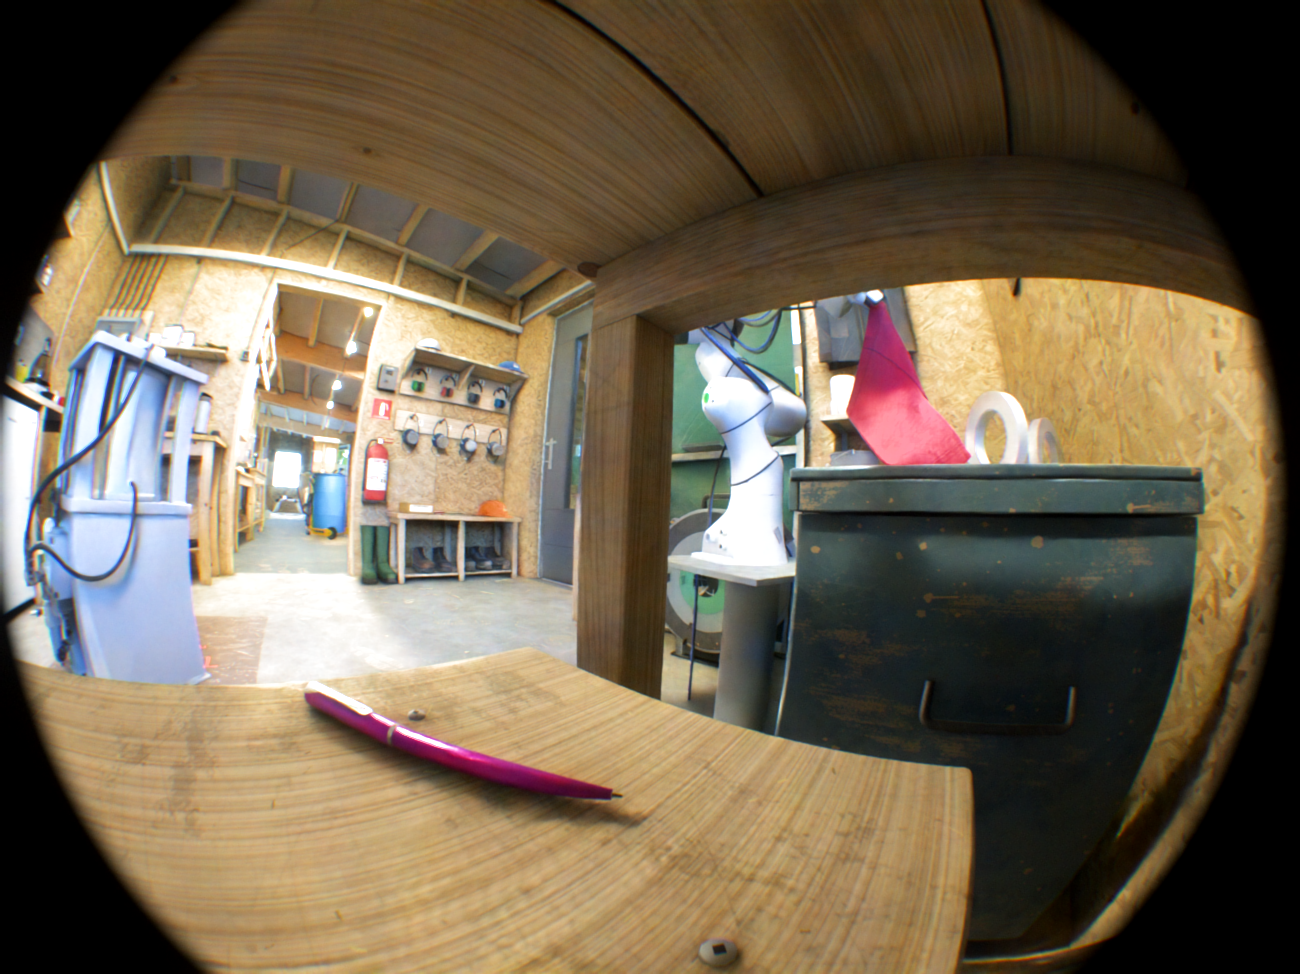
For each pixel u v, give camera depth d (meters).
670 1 0.053
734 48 0.075
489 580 2.667
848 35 0.052
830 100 0.093
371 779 0.079
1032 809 0.126
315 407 6.235
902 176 0.118
